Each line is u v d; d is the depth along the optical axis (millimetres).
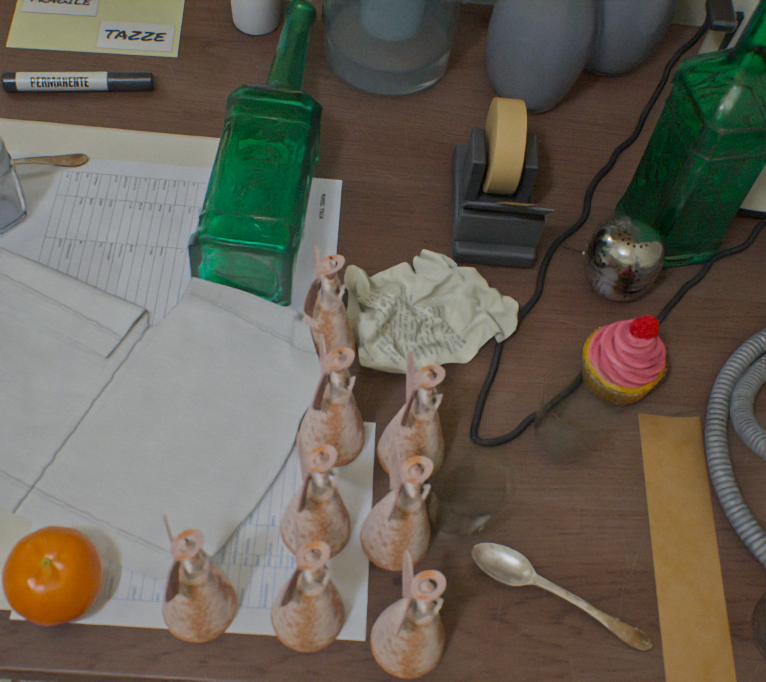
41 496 730
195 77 964
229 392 789
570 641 714
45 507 726
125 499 735
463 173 900
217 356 804
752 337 848
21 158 878
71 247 848
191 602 648
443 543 743
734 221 932
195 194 890
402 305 811
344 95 970
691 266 900
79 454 749
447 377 817
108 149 908
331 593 657
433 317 823
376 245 880
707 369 844
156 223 869
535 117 978
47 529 672
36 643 679
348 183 913
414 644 653
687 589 742
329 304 751
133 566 709
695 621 729
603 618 716
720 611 735
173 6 1011
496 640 709
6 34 970
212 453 760
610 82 1013
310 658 691
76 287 817
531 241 861
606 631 720
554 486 775
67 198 874
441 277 846
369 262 870
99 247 851
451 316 841
